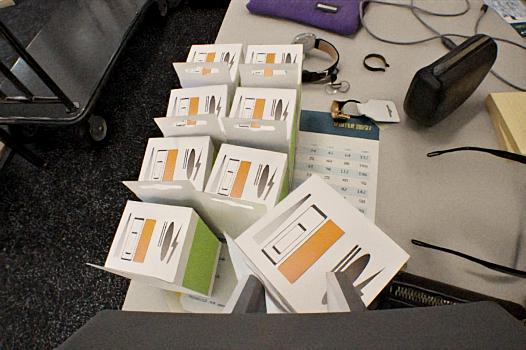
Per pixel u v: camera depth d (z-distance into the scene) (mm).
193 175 261
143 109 1498
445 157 360
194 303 320
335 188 361
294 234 141
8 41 833
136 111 1498
